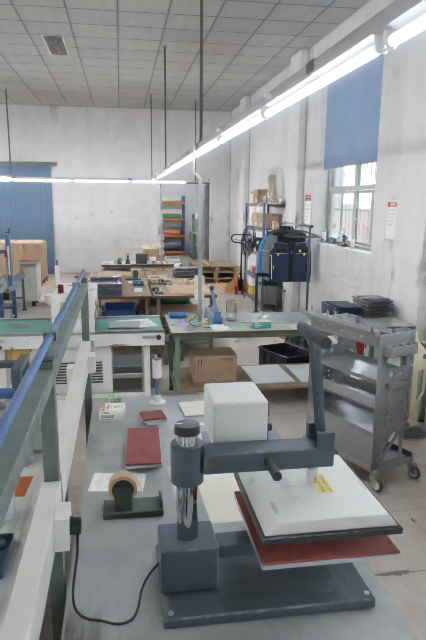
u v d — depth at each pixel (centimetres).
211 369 515.9
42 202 1392.5
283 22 715.4
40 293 1028.2
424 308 524.1
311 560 147.4
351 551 150.7
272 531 144.8
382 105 608.5
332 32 744.3
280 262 797.7
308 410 419.7
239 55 879.5
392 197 591.1
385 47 146.1
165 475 230.0
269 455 155.7
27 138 1362.2
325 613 153.7
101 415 284.8
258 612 150.3
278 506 152.1
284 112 967.7
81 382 241.4
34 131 1361.4
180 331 483.2
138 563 174.1
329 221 815.5
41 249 1226.7
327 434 156.6
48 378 142.2
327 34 762.1
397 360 563.5
